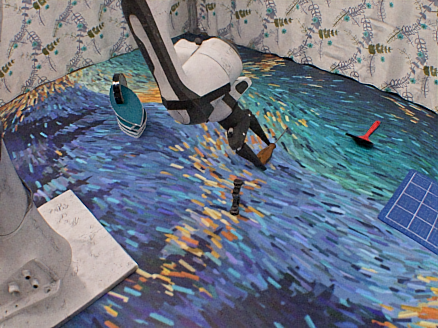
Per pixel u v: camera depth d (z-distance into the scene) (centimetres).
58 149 84.2
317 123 90.8
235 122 68.8
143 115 91.7
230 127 69.6
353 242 58.8
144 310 49.8
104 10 122.9
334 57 114.1
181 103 51.4
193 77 51.9
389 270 53.7
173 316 49.0
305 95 104.2
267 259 56.5
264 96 104.5
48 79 119.2
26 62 108.1
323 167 75.7
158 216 65.0
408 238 58.8
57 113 99.6
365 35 101.0
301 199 67.7
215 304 50.4
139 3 40.5
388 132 86.5
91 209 67.0
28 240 45.5
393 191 68.8
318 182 71.7
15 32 97.0
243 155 69.9
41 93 112.1
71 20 115.1
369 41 100.6
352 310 48.6
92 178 74.7
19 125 95.4
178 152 81.8
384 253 56.6
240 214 64.8
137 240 60.5
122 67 126.7
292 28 121.9
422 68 91.4
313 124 90.4
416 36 86.6
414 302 47.9
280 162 77.5
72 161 80.0
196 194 69.6
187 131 89.4
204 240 60.0
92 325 47.5
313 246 58.4
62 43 116.8
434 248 55.8
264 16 125.8
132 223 63.8
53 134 90.1
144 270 55.5
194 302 50.8
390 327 45.1
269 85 110.6
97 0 117.2
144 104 102.2
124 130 89.0
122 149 83.4
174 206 67.0
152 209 66.5
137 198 69.2
